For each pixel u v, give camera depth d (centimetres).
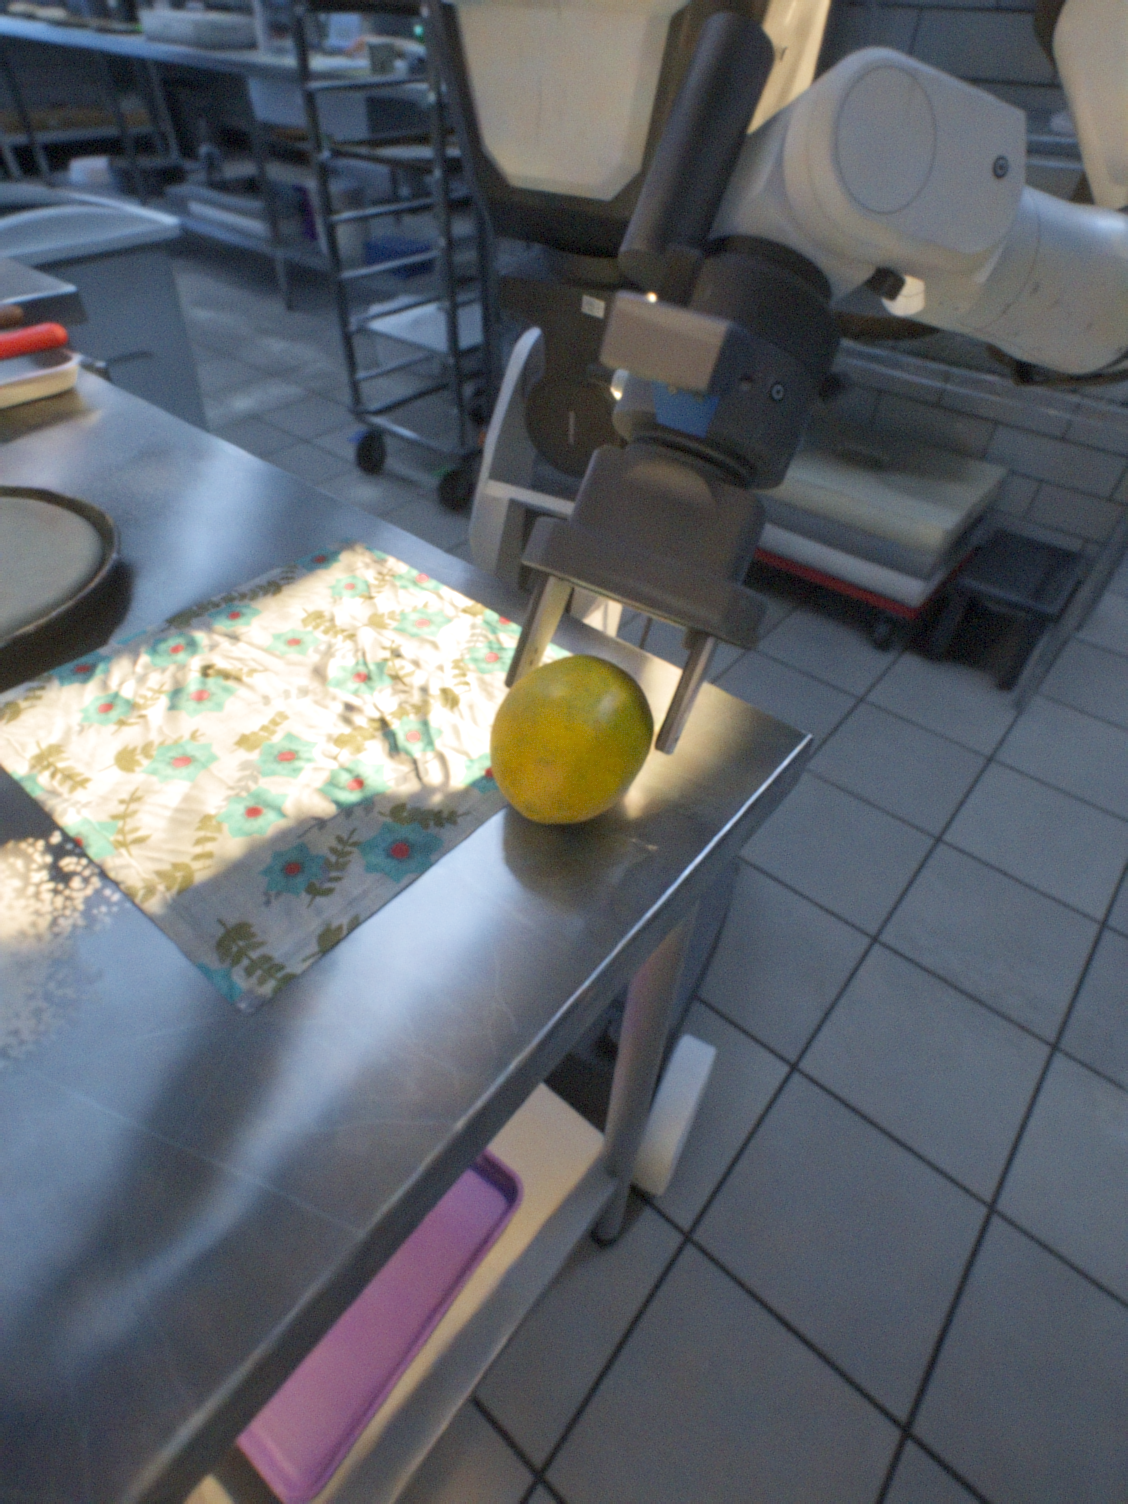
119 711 44.2
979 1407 95.0
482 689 46.5
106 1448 22.7
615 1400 94.3
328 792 40.4
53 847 37.6
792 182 32.6
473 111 54.3
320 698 45.5
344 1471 70.0
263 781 40.8
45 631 47.8
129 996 32.3
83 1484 22.2
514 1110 32.7
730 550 35.8
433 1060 30.8
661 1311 100.5
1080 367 44.5
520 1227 83.6
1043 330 41.7
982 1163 114.3
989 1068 124.3
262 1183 27.5
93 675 46.4
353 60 304.7
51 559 52.9
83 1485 22.2
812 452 201.4
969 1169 113.7
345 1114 29.2
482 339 201.0
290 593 52.9
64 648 48.3
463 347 219.0
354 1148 28.4
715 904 123.9
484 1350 76.2
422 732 43.8
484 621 51.5
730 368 29.0
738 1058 124.1
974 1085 122.3
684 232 33.8
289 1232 26.5
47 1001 32.1
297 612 51.5
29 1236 26.3
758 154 34.1
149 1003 32.1
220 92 670.1
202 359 332.5
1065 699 189.5
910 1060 124.7
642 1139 99.1
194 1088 29.8
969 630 208.7
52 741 42.4
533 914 35.6
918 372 202.7
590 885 36.9
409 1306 78.1
